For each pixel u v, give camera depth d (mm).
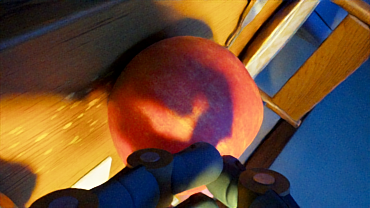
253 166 908
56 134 159
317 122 1122
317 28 847
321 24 844
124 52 153
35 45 102
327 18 839
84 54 127
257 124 150
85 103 159
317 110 1160
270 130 1031
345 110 1210
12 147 135
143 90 135
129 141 140
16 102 116
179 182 88
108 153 255
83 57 128
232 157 111
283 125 1040
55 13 105
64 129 162
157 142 132
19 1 103
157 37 169
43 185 195
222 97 132
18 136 133
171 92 131
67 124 159
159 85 133
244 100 139
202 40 151
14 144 134
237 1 231
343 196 967
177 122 129
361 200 980
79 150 200
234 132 135
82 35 118
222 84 134
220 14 223
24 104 120
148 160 86
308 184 952
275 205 82
